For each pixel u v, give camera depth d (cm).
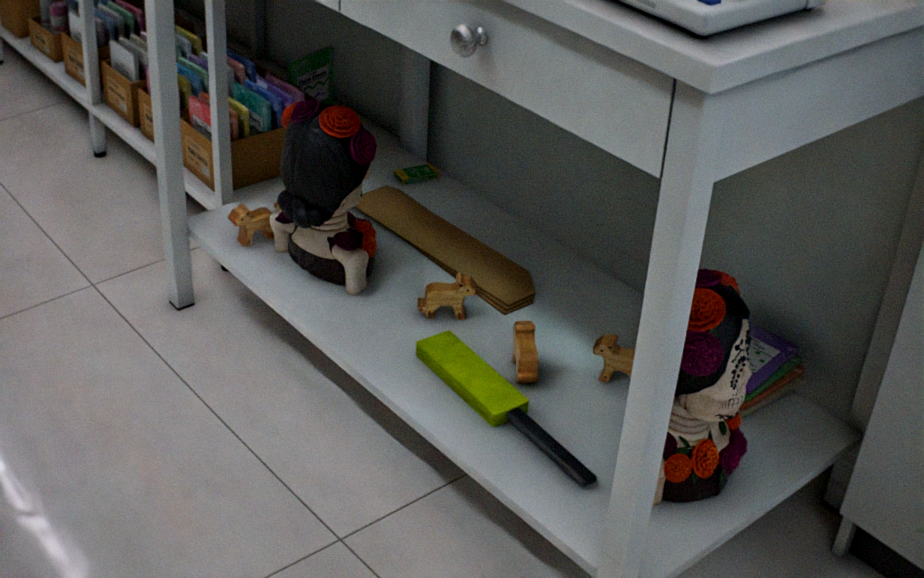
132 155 256.7
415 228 203.9
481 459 156.9
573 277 195.5
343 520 167.9
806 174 166.4
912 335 142.4
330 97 247.7
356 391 192.8
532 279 194.3
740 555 166.2
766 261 177.7
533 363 168.8
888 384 147.8
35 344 197.2
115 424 181.6
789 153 167.5
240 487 172.0
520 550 165.1
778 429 165.4
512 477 154.3
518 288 190.2
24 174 247.2
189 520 165.5
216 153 206.6
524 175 215.4
